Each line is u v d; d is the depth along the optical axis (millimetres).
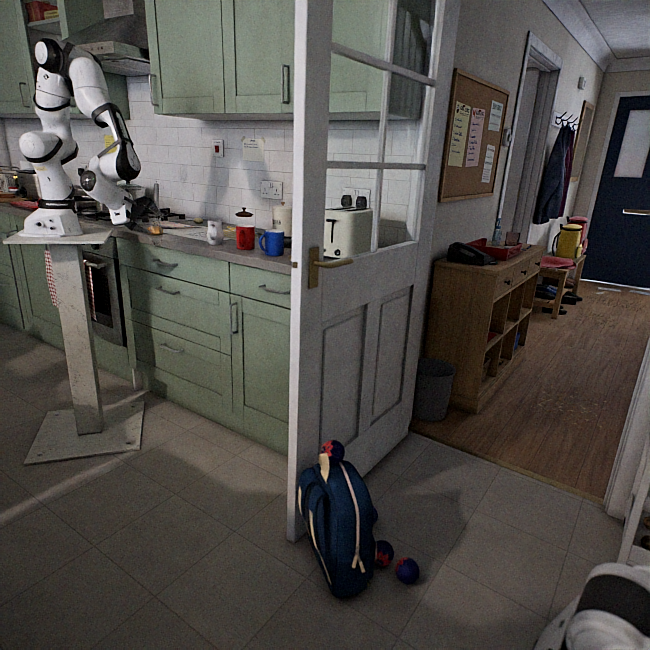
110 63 2464
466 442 2352
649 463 1464
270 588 1519
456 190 2580
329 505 1448
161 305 2340
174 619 1411
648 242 5408
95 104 1679
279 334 1927
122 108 2944
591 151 5494
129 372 2782
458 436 2400
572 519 1880
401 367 2160
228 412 2341
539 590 1563
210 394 2281
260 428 2231
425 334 2722
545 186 4050
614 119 5307
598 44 4442
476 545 1726
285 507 1863
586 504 1967
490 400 2781
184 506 1848
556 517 1885
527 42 2972
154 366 2507
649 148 5206
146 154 2994
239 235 1954
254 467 2091
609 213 5550
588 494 2023
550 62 3513
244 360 2089
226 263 1992
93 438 2232
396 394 2162
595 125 5415
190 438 2282
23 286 3137
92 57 1777
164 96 2335
